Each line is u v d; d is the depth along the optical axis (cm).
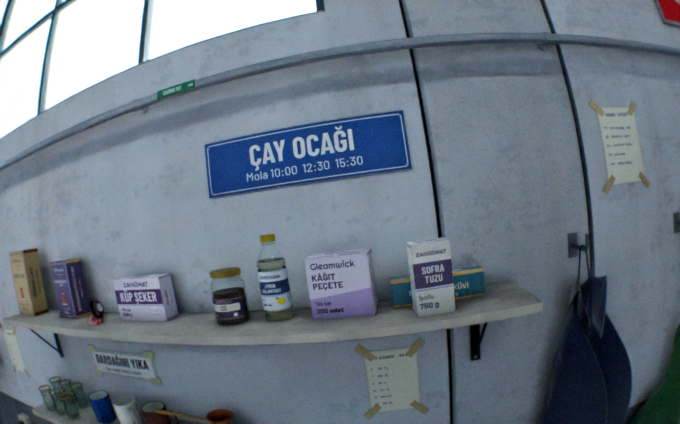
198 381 90.3
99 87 91.3
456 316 63.3
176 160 88.6
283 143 85.0
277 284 75.4
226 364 89.0
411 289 71.1
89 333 72.1
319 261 73.6
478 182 80.8
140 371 92.3
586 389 66.7
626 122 75.3
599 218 77.5
